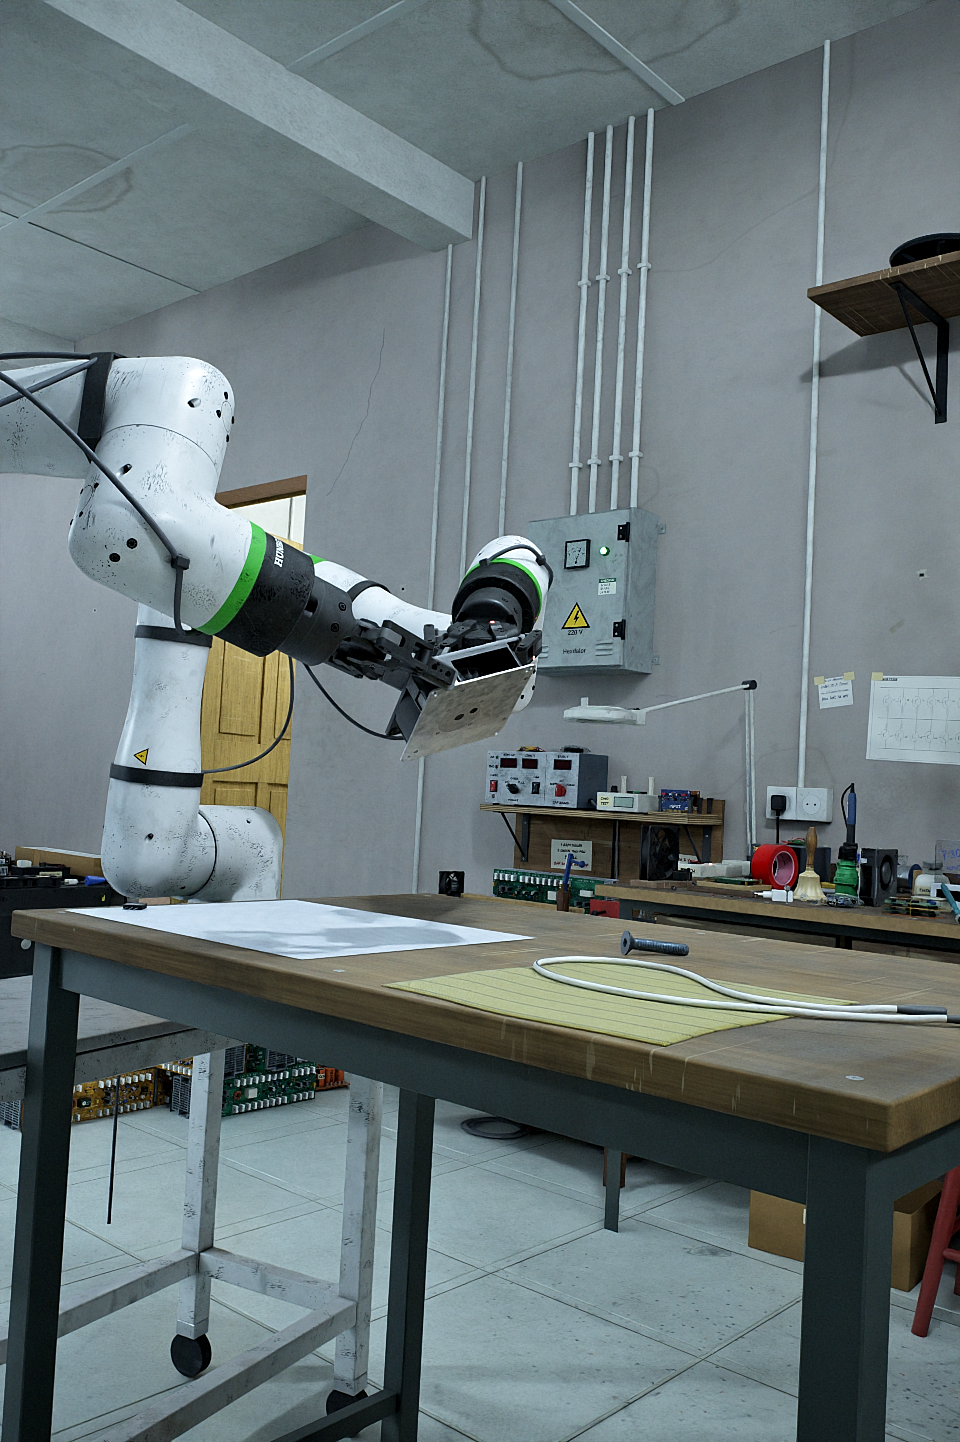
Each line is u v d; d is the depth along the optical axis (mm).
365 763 4432
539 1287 2409
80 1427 1803
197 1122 1991
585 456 3858
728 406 3519
